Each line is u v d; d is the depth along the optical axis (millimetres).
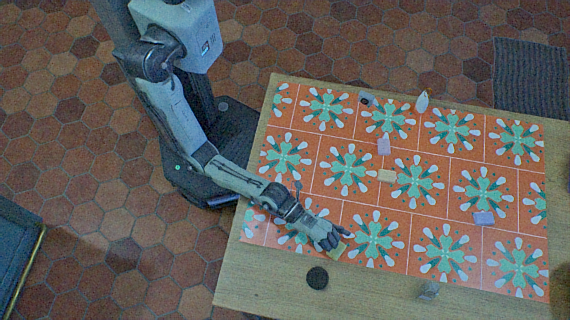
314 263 1292
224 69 2508
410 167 1409
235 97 2433
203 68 1323
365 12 2666
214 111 2027
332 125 1473
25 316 1980
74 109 2412
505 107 2383
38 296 2015
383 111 1493
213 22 1246
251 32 2613
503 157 1420
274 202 1213
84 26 2643
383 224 1335
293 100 1514
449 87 2446
